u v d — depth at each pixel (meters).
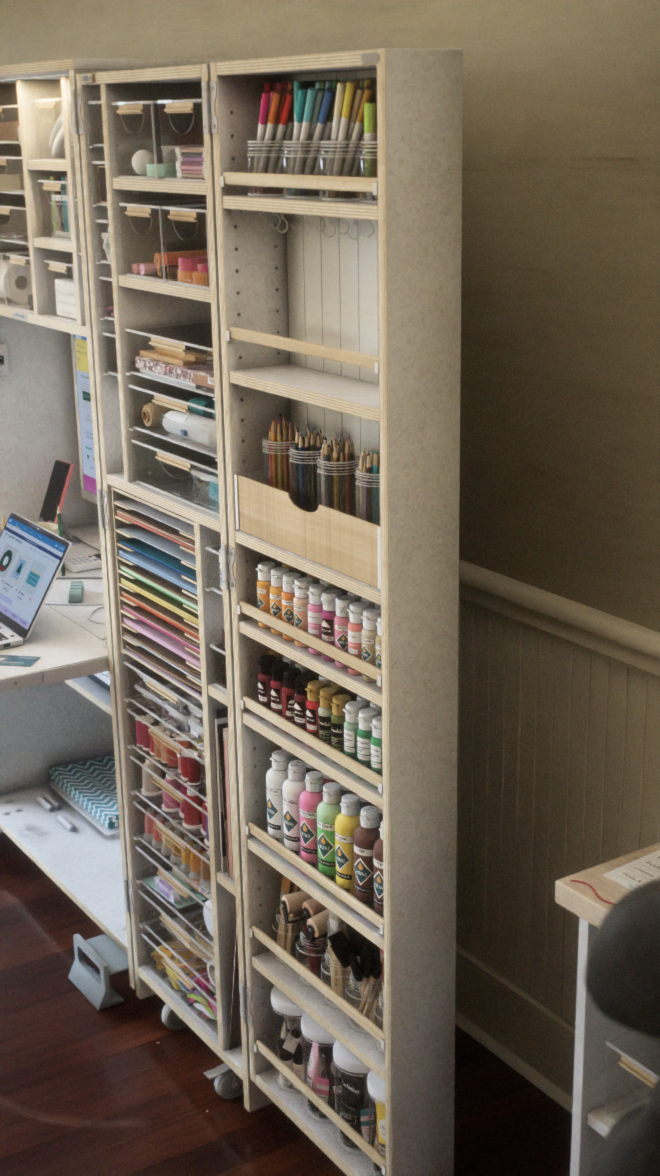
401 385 1.925
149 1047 2.934
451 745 2.127
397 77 1.810
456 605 2.068
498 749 2.748
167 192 2.325
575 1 2.246
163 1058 2.899
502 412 2.564
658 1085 0.877
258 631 2.328
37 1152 2.641
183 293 2.338
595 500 2.407
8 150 3.415
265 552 2.262
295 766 2.361
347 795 2.256
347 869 2.261
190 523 2.467
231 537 2.343
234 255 2.214
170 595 2.591
